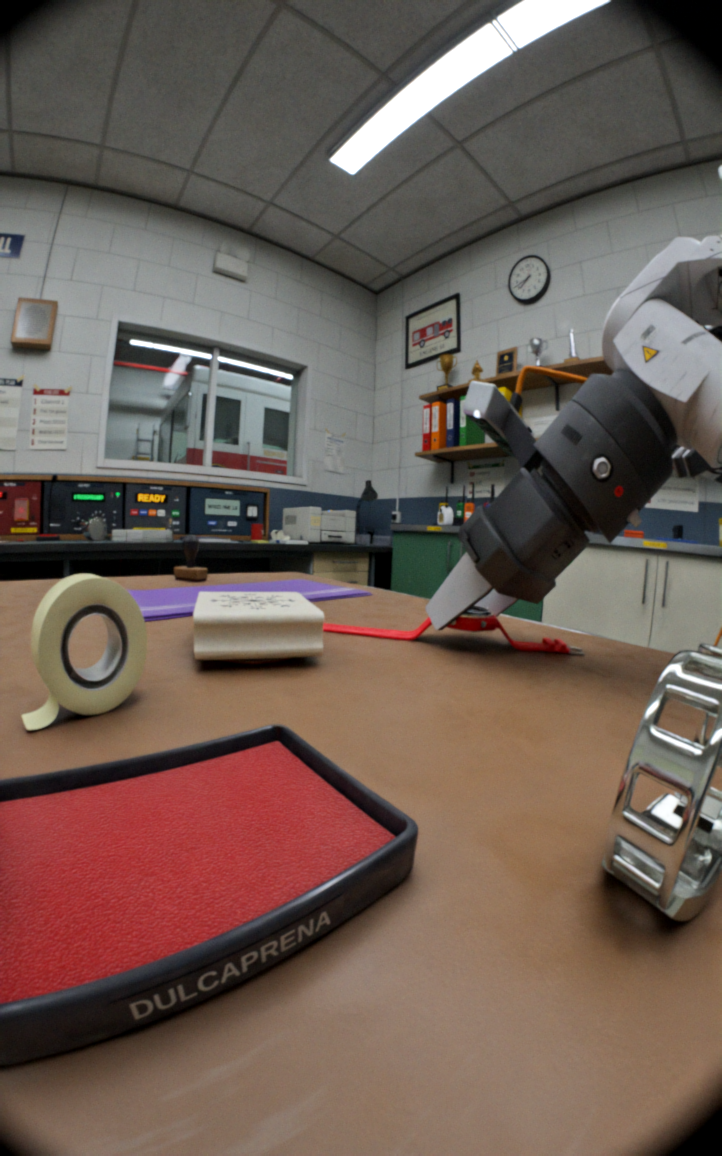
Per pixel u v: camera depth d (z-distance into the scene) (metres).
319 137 1.577
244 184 1.923
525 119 1.252
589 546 1.586
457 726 0.173
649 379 0.187
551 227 1.855
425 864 0.092
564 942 0.062
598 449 0.207
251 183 1.920
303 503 3.039
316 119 1.450
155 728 0.152
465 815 0.111
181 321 2.250
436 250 2.545
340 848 0.084
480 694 0.212
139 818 0.085
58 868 0.062
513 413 0.286
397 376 3.119
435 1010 0.052
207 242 2.245
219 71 1.100
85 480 1.842
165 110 1.265
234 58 1.041
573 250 1.774
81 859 0.067
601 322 1.729
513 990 0.054
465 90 1.175
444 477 2.789
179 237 2.115
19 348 1.637
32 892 0.054
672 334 0.173
